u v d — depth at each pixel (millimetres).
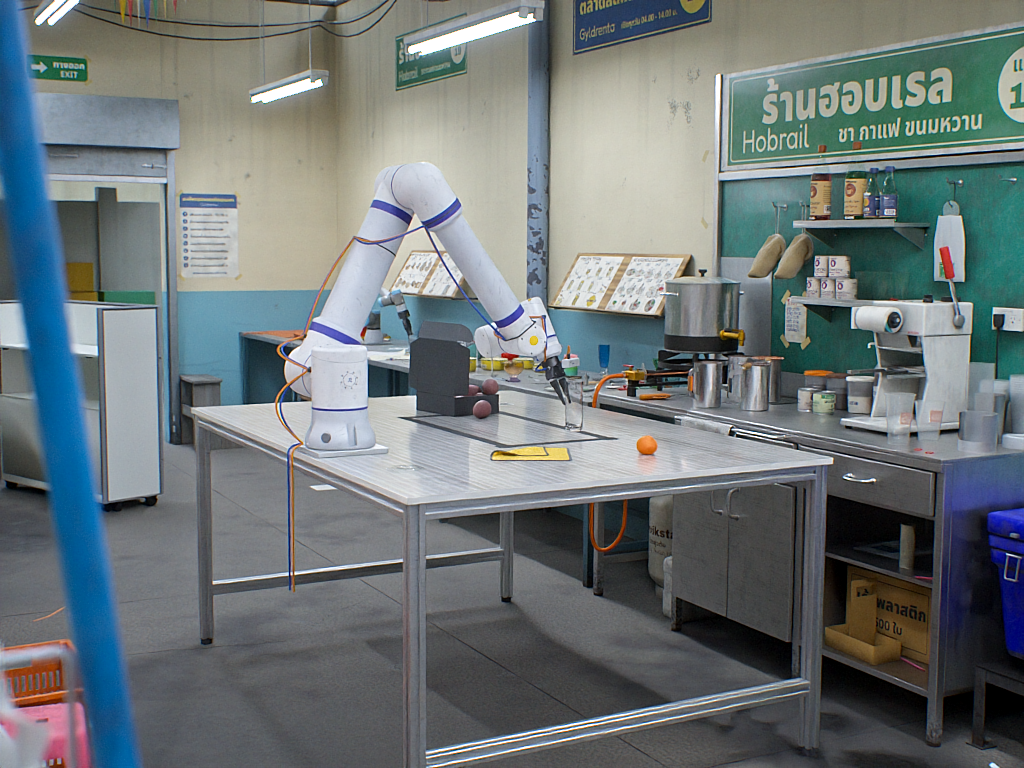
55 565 5962
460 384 4505
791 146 5165
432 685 4370
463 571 5893
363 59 9413
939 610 3807
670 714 3527
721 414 4723
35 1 8881
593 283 6584
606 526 6791
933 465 3782
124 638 4869
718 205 5586
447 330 4571
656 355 6319
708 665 4593
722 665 4594
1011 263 4261
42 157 749
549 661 4628
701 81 5905
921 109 4558
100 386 7022
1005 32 4227
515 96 7443
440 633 4953
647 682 4411
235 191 9639
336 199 10011
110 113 8948
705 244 5934
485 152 7801
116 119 8970
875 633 4241
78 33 9029
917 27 4754
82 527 774
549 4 7028
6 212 745
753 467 3568
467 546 6381
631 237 6463
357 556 6165
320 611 5241
